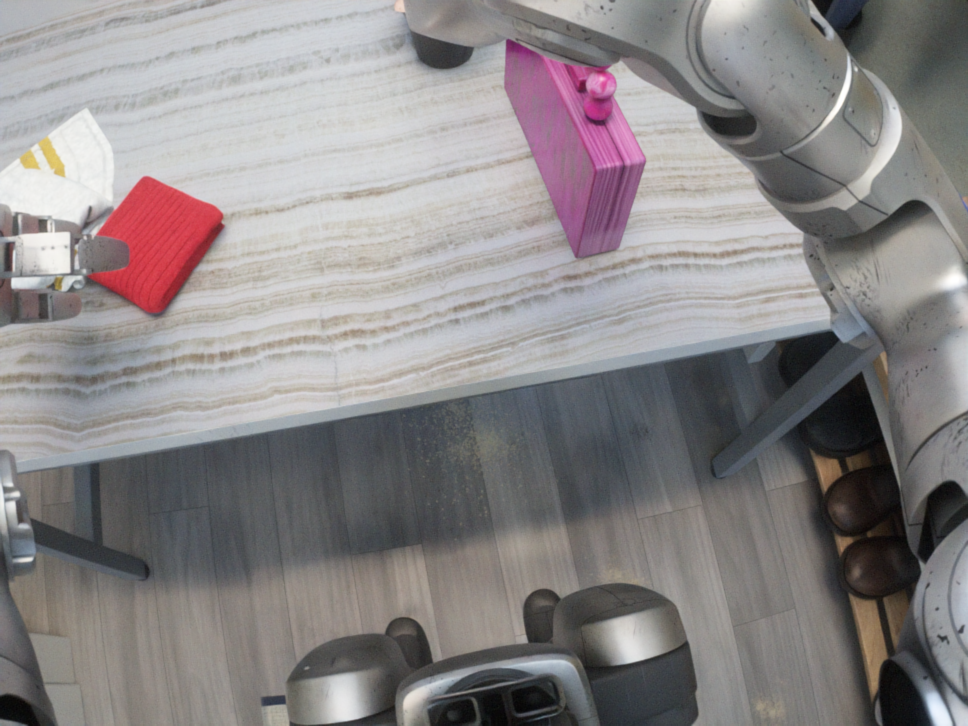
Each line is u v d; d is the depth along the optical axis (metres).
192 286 0.583
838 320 0.278
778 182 0.238
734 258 0.599
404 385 0.553
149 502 1.252
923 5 1.020
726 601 1.200
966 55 0.955
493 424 1.321
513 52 0.597
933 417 0.199
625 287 0.587
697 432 1.319
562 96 0.509
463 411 1.330
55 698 1.010
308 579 1.209
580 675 0.452
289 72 0.677
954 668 0.132
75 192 0.585
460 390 0.564
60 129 0.653
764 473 1.289
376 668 0.524
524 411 1.331
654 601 0.547
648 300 0.583
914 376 0.217
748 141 0.221
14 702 0.179
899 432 0.218
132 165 0.634
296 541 1.234
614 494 1.274
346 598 1.198
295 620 1.181
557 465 1.294
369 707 0.497
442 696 0.390
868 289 0.263
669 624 0.527
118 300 0.578
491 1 0.188
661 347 0.567
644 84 0.674
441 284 0.586
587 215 0.535
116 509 1.244
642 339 0.569
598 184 0.500
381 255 0.595
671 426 1.323
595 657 0.521
